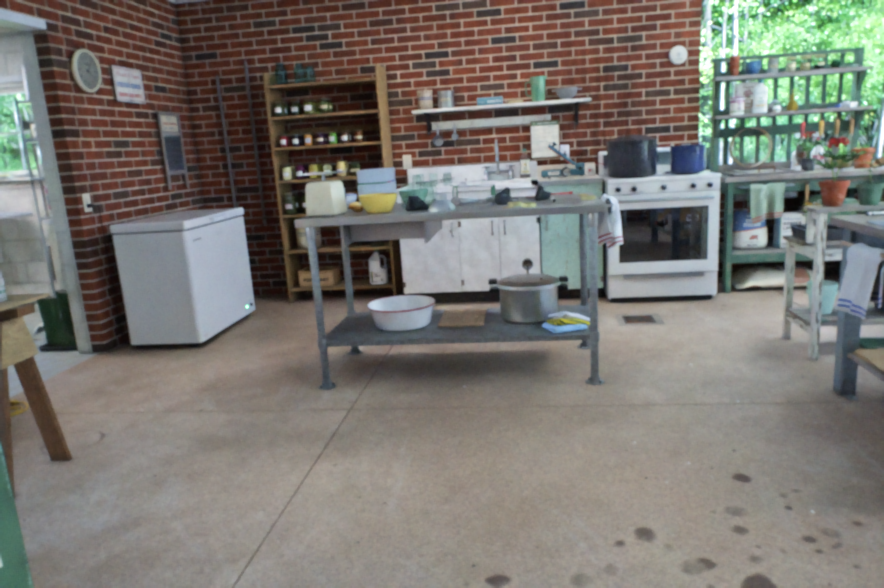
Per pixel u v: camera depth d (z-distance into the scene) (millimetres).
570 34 5258
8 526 590
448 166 5577
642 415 2962
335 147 5677
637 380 3386
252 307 5281
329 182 3368
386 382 3595
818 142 4897
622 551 2005
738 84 5097
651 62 5235
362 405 3292
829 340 3811
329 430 3020
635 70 5262
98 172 4499
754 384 3234
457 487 2443
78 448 3002
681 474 2432
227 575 2014
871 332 3904
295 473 2632
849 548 1950
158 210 5209
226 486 2564
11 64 5847
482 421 3010
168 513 2393
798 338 3882
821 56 4899
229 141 5776
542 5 5234
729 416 2894
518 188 4982
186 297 4399
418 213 3264
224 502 2445
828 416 2831
